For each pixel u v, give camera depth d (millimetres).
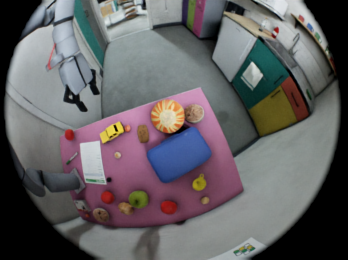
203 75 1502
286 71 504
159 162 323
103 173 351
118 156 379
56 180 164
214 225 184
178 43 1839
